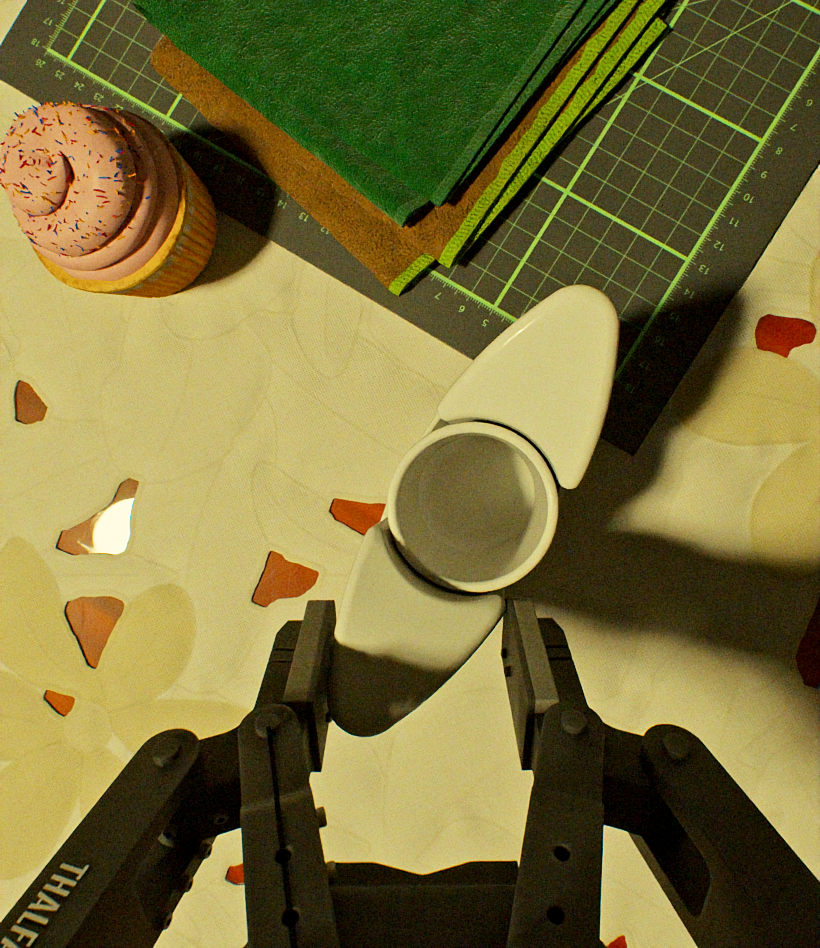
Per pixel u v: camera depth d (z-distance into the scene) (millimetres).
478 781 219
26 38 242
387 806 222
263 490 230
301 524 228
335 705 141
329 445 228
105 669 234
